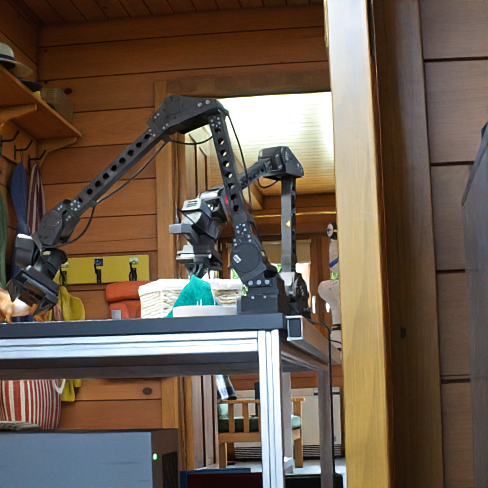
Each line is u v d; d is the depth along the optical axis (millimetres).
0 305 3031
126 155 2811
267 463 2130
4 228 4864
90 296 5648
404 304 1877
